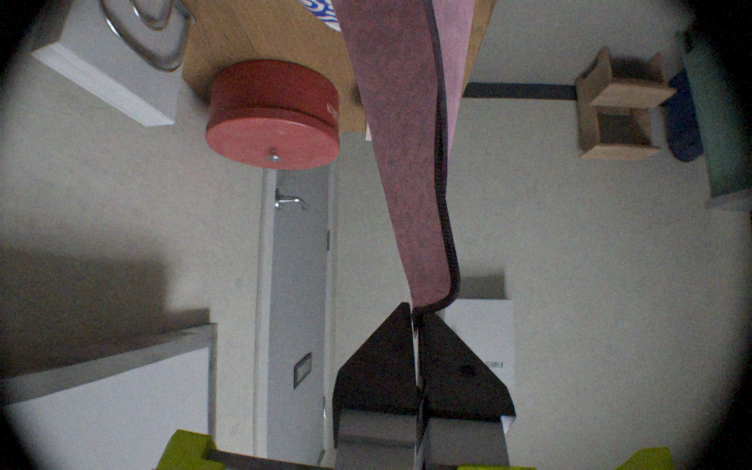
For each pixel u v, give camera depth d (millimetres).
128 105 308
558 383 1849
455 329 1778
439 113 135
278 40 408
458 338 135
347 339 1957
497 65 1901
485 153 2034
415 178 152
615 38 1580
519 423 1838
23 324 254
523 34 1630
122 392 357
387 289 1976
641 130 1833
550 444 1810
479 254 1965
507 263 1949
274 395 925
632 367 1827
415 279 157
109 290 361
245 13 360
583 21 1495
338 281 2000
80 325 319
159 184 450
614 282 1893
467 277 1954
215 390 564
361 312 1970
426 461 100
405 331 137
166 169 465
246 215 741
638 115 1850
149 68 307
